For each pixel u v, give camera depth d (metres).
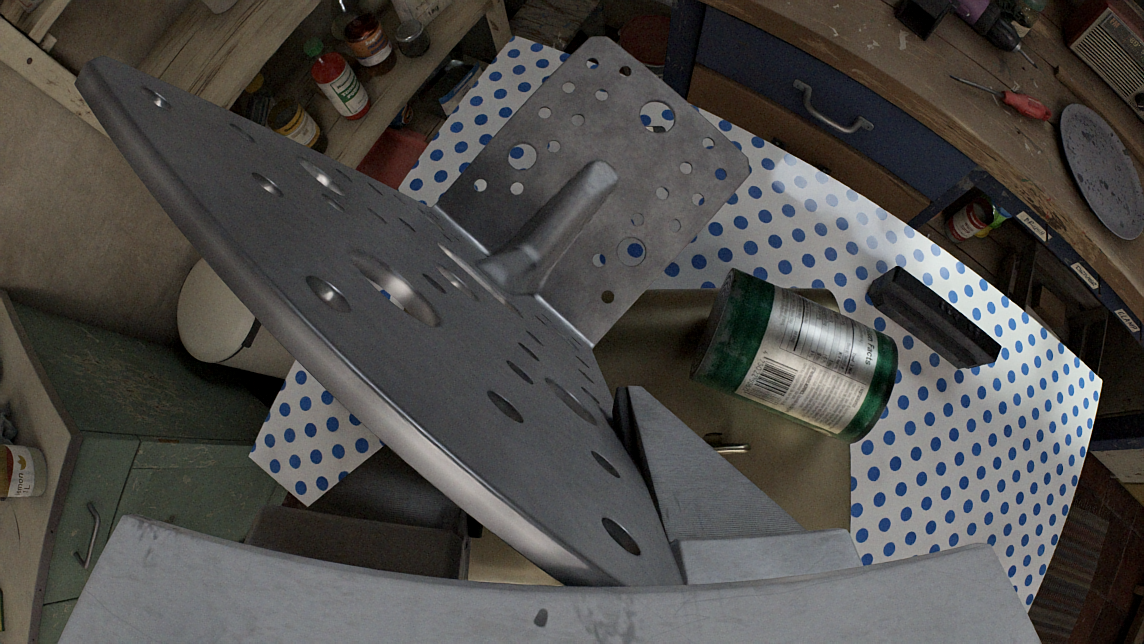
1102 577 1.051
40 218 0.611
